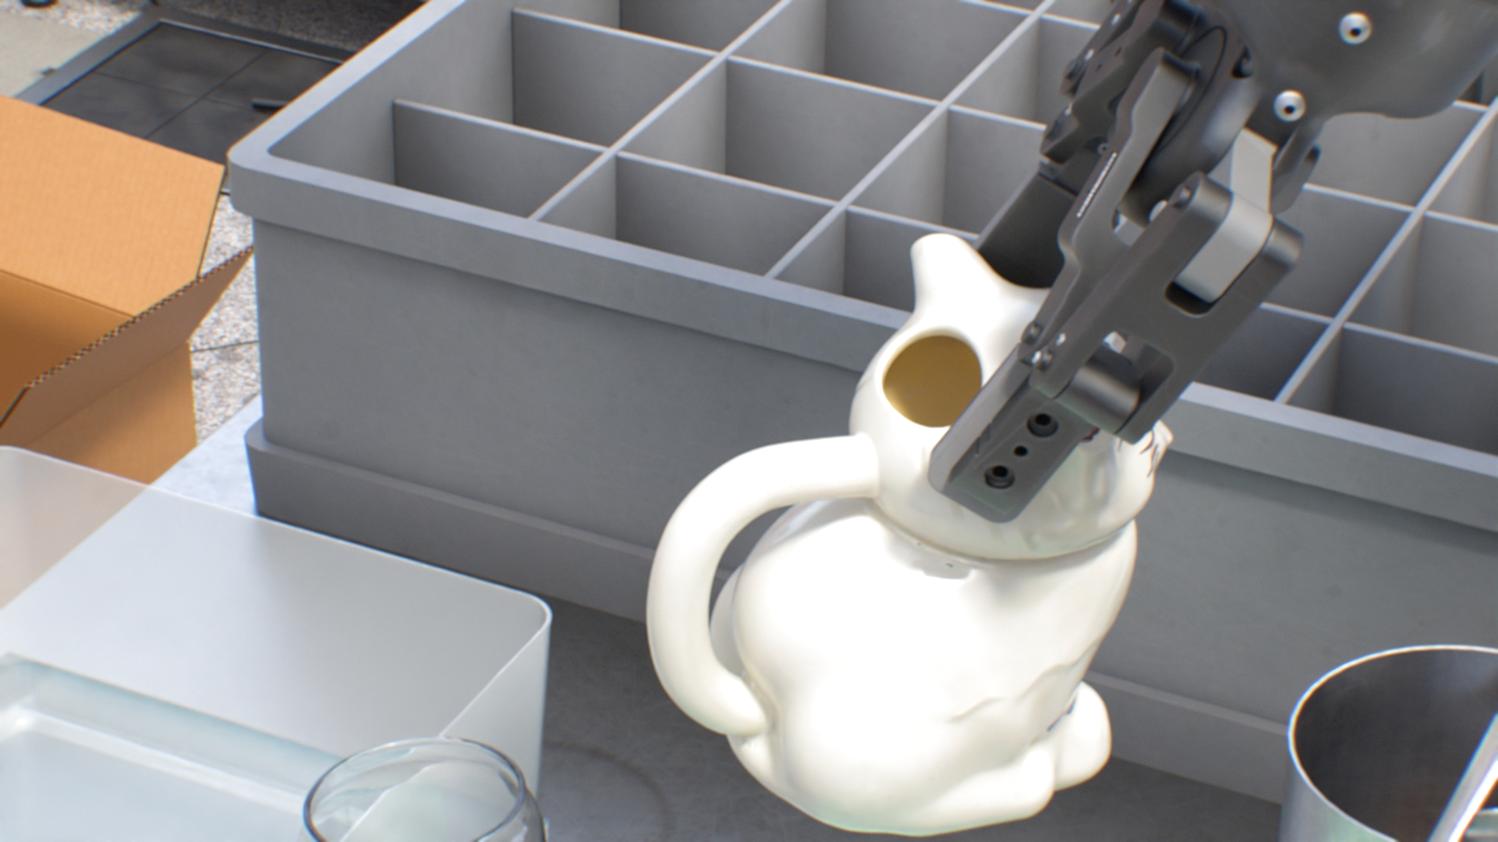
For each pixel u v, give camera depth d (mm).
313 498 1453
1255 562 1283
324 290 1409
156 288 2904
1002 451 792
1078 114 831
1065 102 1574
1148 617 1313
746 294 1318
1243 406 1255
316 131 1434
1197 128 757
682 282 1327
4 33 3872
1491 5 742
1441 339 1437
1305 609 1283
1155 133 774
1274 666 1299
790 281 1379
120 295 2920
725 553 1383
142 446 2883
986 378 822
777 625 840
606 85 1553
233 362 3310
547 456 1399
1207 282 740
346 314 1410
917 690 836
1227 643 1304
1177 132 768
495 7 1544
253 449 1455
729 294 1321
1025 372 789
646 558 1392
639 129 1463
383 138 1484
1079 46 1559
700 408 1357
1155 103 773
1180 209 735
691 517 822
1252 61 749
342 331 1414
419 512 1432
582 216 1433
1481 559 1244
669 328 1347
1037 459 792
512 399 1393
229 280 2826
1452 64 752
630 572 1400
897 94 1495
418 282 1388
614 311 1354
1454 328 1433
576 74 1557
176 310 2772
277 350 1433
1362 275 1440
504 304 1375
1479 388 1330
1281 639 1293
